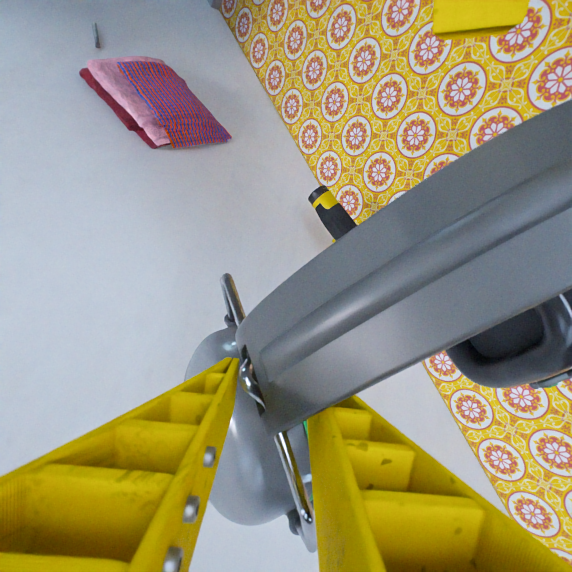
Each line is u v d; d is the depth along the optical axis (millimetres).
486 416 625
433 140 604
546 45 472
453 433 650
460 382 649
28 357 342
